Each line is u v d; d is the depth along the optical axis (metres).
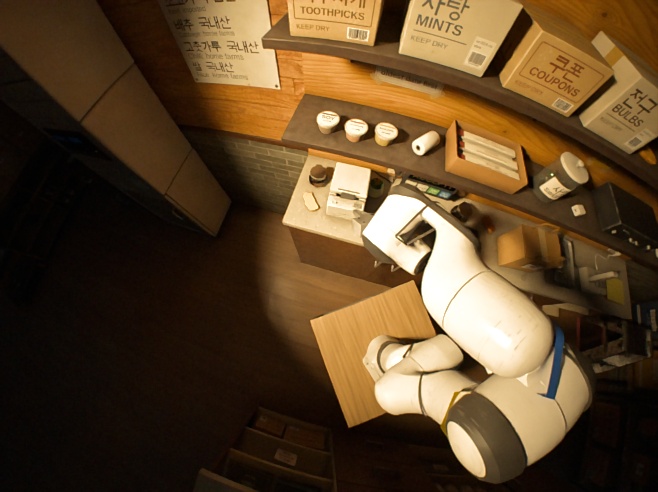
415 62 0.344
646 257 0.527
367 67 0.579
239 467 0.776
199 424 1.346
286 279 1.747
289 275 1.758
